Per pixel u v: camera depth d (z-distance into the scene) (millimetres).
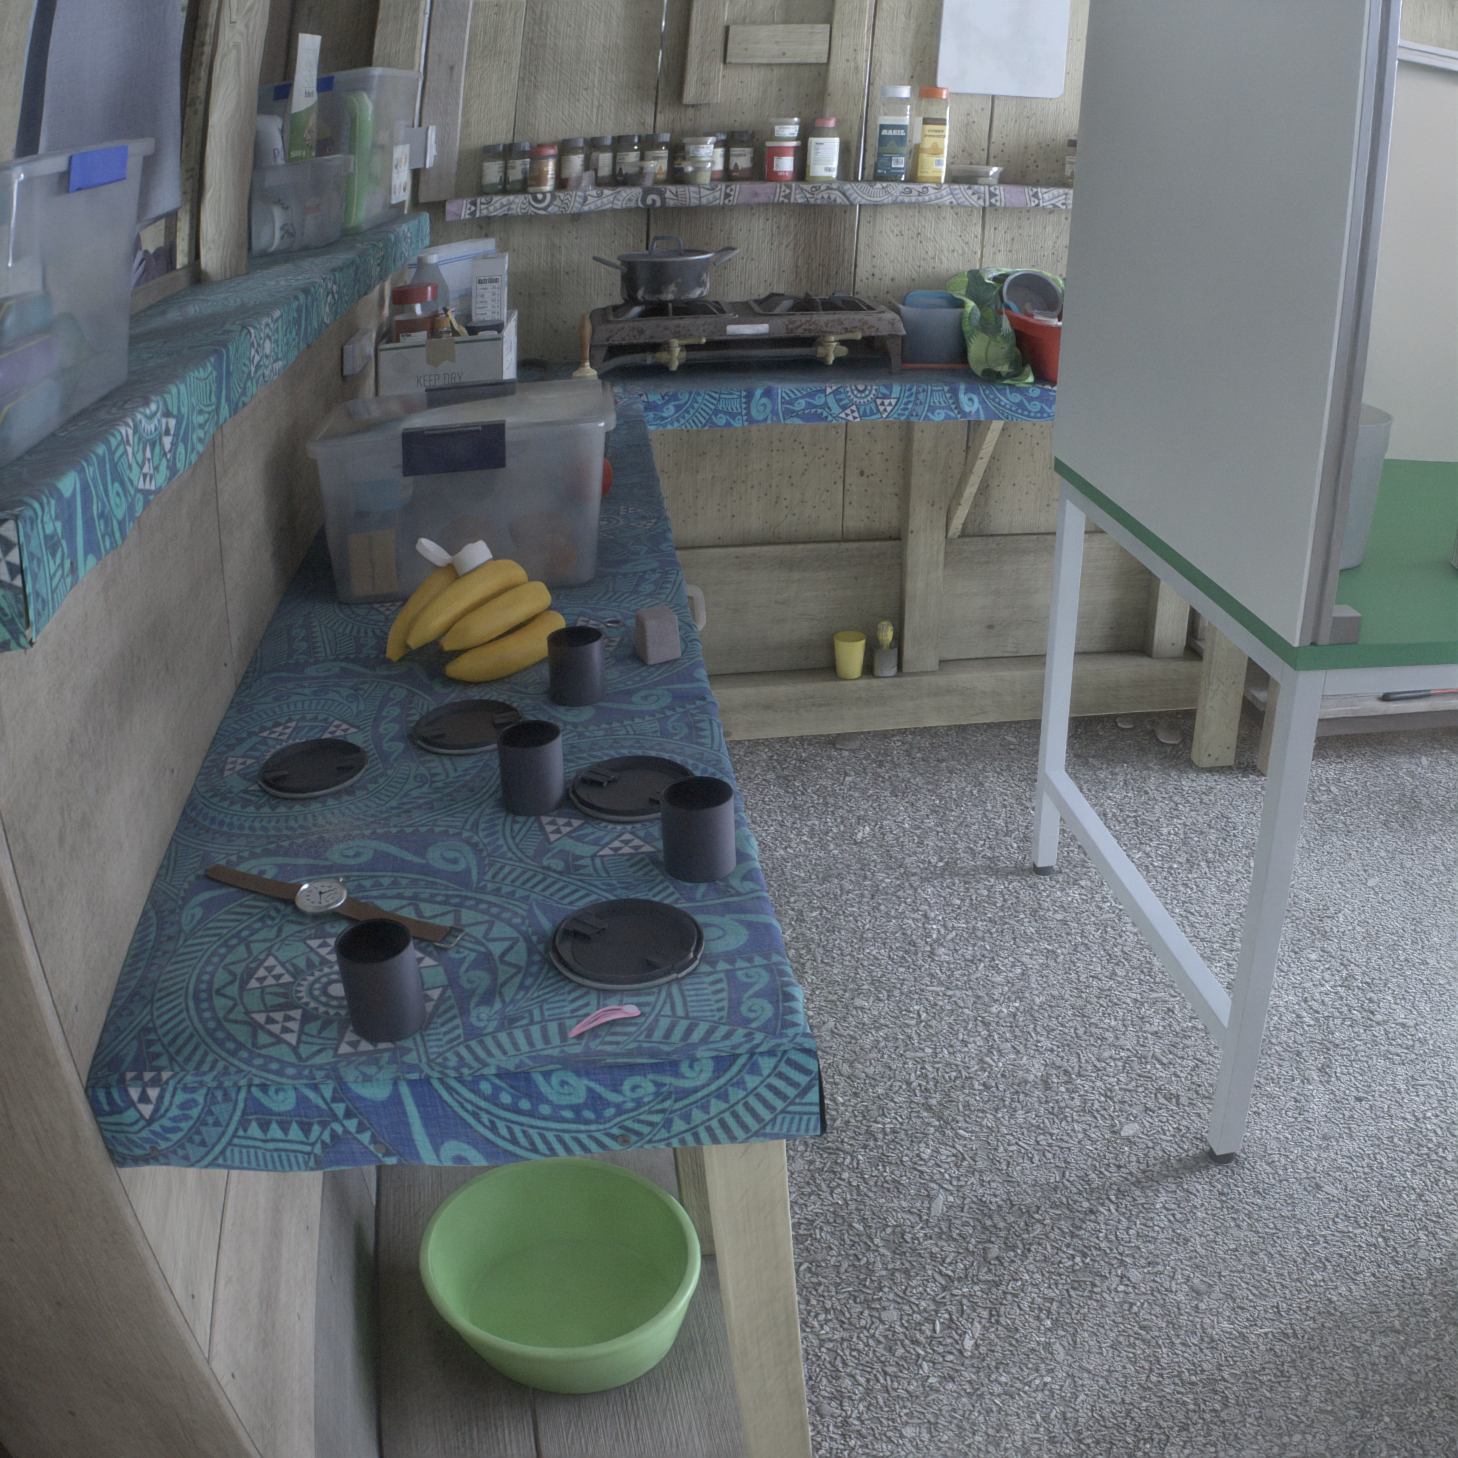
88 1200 675
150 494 776
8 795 597
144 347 993
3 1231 657
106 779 787
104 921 756
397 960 757
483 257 2295
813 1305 1676
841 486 3053
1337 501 1578
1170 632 3389
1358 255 1454
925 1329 1660
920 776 3036
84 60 1143
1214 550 1823
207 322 1109
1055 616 2487
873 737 3191
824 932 2461
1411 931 2614
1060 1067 2179
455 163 2423
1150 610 3387
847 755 3099
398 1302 1459
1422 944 2575
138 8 1217
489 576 1269
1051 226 2943
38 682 656
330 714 1166
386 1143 754
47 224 1179
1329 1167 1999
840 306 2716
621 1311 1514
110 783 796
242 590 1230
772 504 3018
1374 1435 1532
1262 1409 1571
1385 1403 1581
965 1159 1966
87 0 1072
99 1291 703
